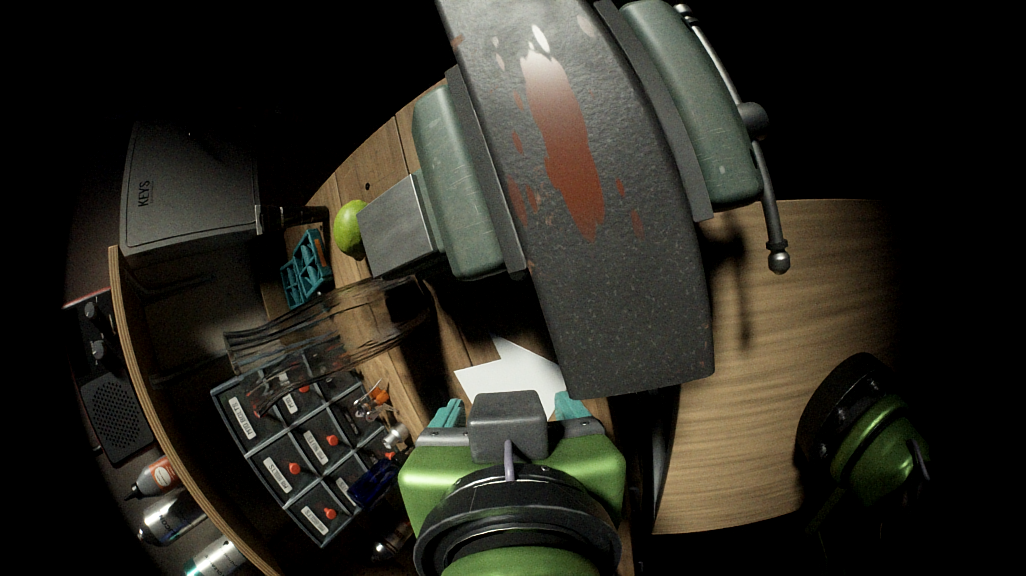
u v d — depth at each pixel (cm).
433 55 107.2
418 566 5.2
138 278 13.0
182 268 22.2
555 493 6.2
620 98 6.6
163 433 8.5
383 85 93.5
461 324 27.8
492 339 26.7
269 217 24.1
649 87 6.8
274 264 40.0
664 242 7.3
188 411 18.4
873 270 11.9
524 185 8.5
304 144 49.7
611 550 6.3
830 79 36.8
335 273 34.8
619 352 8.7
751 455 22.7
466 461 9.4
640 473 99.7
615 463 8.6
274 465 20.8
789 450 20.1
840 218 13.5
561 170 7.8
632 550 29.1
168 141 13.4
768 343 20.1
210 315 27.1
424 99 10.1
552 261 8.8
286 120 38.7
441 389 30.7
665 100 6.8
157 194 13.7
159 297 17.1
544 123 7.6
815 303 16.9
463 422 19.6
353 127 65.8
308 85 57.0
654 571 145.3
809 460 15.4
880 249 10.9
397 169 26.2
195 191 21.0
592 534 6.0
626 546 28.7
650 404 66.5
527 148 8.1
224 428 24.0
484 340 27.2
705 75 6.0
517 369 26.5
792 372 19.2
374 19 77.6
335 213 31.9
